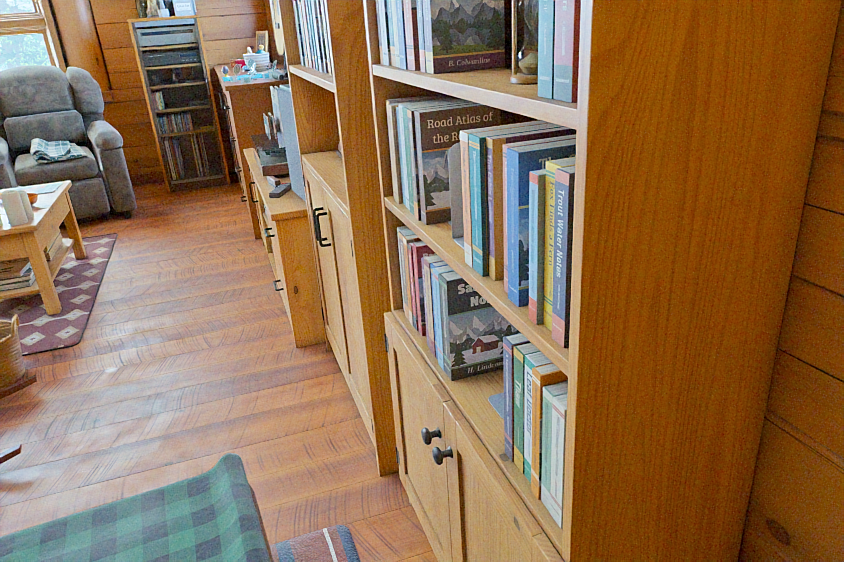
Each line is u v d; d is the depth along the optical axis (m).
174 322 2.869
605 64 0.554
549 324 0.762
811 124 0.653
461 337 1.144
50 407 2.283
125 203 4.418
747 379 0.766
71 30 4.847
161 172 5.460
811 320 0.713
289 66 2.081
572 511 0.752
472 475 1.069
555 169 0.664
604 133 0.579
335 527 1.651
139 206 4.786
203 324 2.830
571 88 0.616
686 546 0.850
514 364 0.882
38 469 1.960
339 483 1.810
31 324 2.934
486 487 0.983
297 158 2.351
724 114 0.614
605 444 0.728
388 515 1.683
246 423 2.111
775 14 0.591
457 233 1.084
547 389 0.797
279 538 1.634
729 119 0.618
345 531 1.635
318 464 1.893
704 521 0.843
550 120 0.634
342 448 1.956
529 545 0.851
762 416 0.801
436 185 1.143
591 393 0.692
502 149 0.838
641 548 0.820
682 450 0.775
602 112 0.570
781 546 0.821
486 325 1.152
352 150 1.454
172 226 4.250
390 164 1.340
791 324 0.740
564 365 0.703
